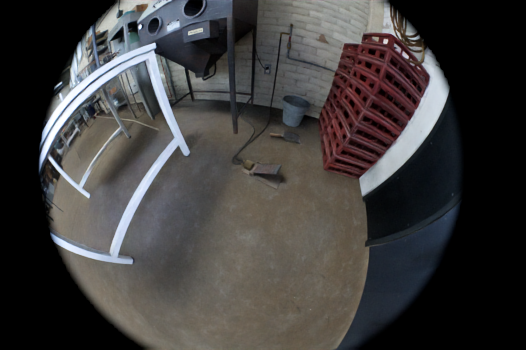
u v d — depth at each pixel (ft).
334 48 2.349
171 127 2.421
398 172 1.487
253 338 0.793
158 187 2.673
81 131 5.715
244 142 3.658
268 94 4.588
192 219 2.314
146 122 4.467
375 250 1.467
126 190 2.495
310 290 1.478
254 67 3.615
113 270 1.053
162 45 1.840
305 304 1.288
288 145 3.656
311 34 2.263
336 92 2.823
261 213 2.476
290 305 1.315
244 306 1.332
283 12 1.868
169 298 1.191
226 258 1.915
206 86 4.831
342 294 1.258
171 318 0.850
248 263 1.879
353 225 2.221
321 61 2.908
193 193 2.663
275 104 4.845
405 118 1.149
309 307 1.226
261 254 1.988
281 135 3.693
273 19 2.162
